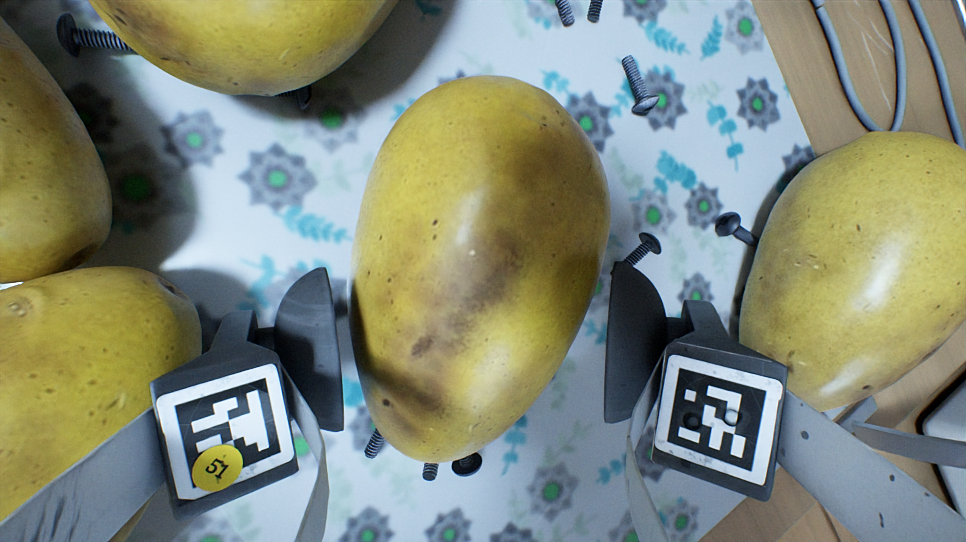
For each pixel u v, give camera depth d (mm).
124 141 139
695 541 200
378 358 116
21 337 91
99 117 138
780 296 170
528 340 111
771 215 188
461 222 102
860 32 225
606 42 185
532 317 109
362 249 117
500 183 102
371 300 114
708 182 200
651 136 191
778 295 171
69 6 135
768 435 79
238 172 148
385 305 111
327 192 156
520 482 177
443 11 166
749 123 205
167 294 114
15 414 87
